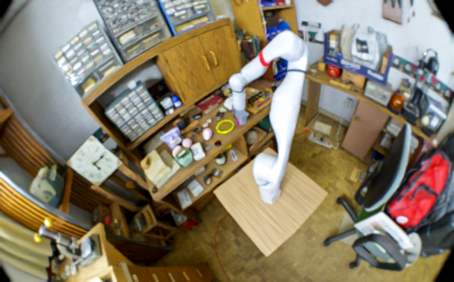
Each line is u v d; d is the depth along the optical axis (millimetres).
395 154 299
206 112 1144
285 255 875
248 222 649
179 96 950
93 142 546
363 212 491
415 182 225
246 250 995
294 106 400
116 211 870
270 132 1271
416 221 192
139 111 823
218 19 790
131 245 745
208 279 730
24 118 411
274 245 539
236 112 861
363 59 634
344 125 1438
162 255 1065
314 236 890
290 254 867
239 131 925
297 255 842
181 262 1032
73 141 790
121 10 476
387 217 286
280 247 932
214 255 1027
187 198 1048
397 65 531
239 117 841
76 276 243
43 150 446
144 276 378
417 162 250
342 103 1308
